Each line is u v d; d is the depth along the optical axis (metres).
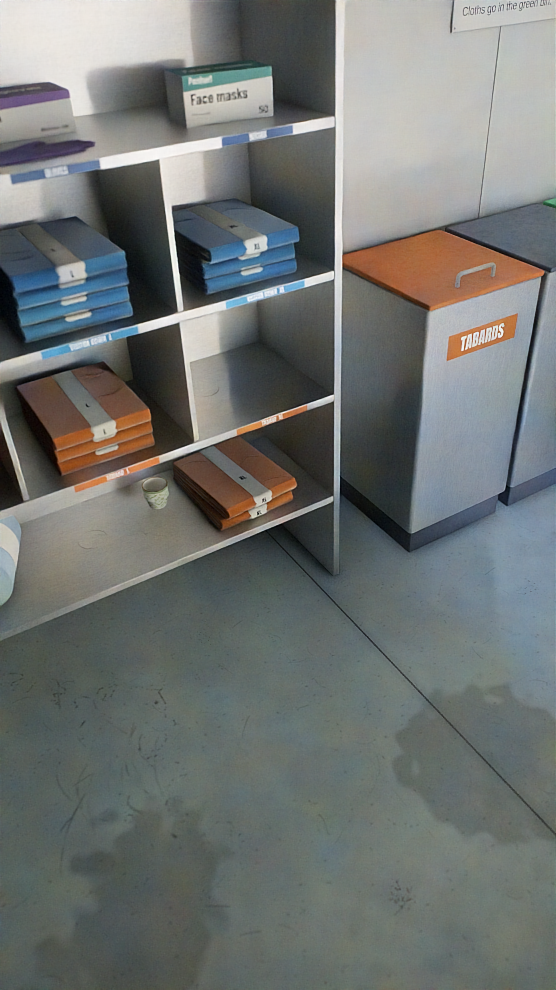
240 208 1.806
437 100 2.117
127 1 1.590
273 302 2.040
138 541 1.998
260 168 1.866
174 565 1.935
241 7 1.705
